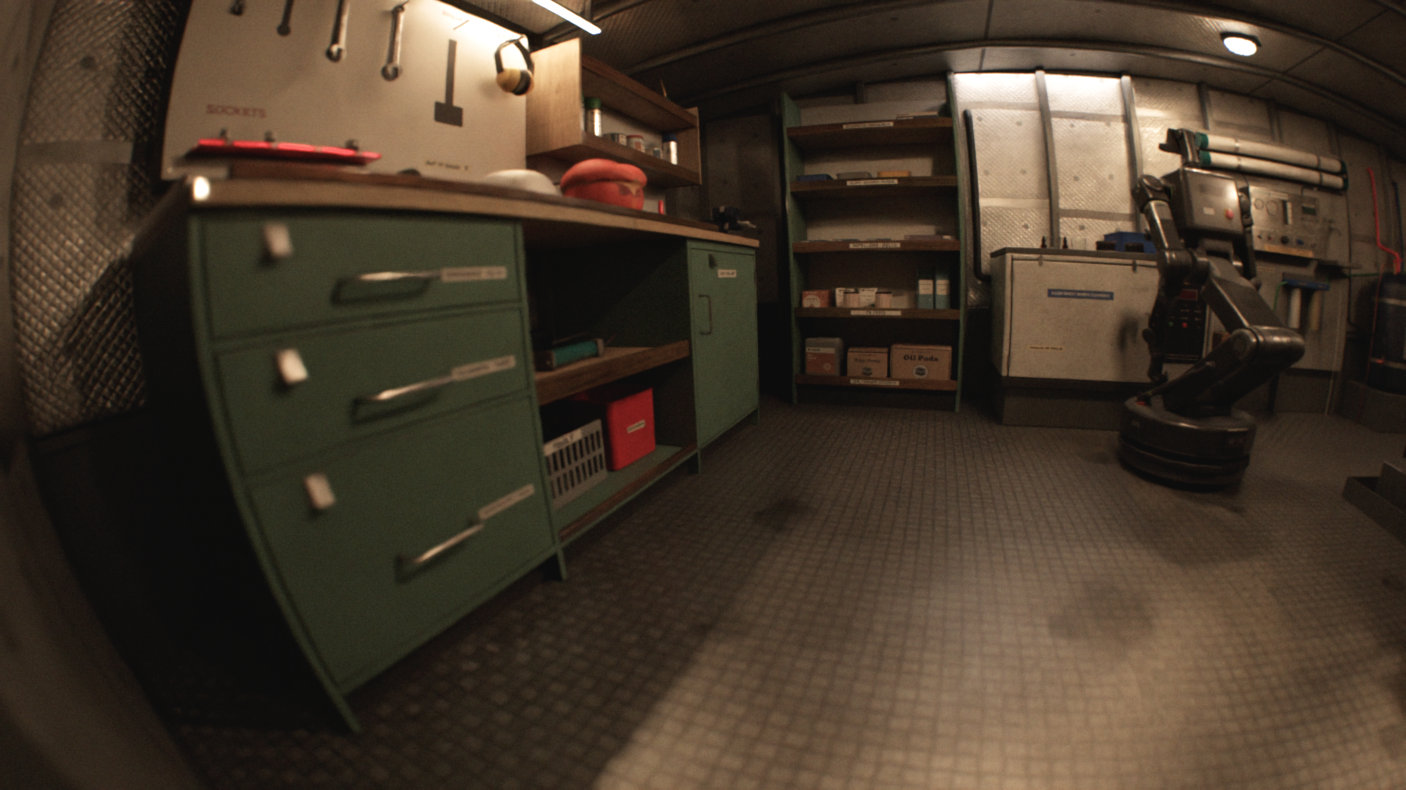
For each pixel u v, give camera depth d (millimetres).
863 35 1904
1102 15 1398
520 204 902
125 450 642
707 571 1152
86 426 549
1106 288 1809
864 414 2462
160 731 346
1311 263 1640
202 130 600
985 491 1483
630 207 1355
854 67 2274
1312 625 538
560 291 1825
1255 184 1706
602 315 1779
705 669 817
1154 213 1230
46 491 407
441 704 691
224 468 471
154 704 471
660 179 2070
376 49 902
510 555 955
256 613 615
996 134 2319
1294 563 751
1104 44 1626
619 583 1107
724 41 1845
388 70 930
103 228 551
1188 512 1138
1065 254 1850
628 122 1954
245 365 493
